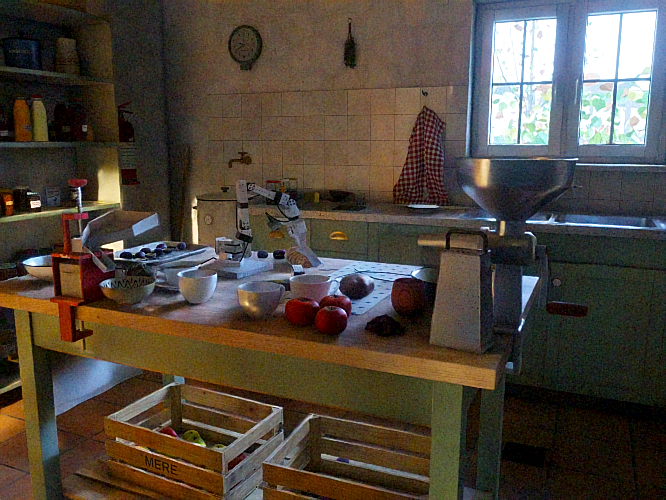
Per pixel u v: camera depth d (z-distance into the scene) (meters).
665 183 2.931
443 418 1.170
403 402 1.210
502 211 1.177
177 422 2.115
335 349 1.167
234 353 1.370
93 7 3.490
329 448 1.858
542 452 2.404
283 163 3.806
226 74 3.886
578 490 2.140
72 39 3.104
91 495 1.771
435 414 1.176
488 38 3.270
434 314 1.160
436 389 1.166
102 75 3.272
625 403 2.716
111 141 3.322
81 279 1.430
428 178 3.355
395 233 2.987
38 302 1.507
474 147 3.419
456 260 1.125
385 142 3.500
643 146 3.042
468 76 3.249
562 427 2.614
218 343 1.287
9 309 3.135
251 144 3.882
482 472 1.791
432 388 1.178
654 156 3.028
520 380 2.844
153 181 4.085
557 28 3.118
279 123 3.771
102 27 3.218
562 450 2.419
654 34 2.971
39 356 1.680
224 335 1.276
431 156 3.284
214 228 3.569
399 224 2.970
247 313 1.324
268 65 3.750
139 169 3.948
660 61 2.949
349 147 3.600
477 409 2.791
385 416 1.257
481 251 1.154
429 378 1.094
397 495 1.442
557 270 2.690
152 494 1.778
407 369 1.109
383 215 2.986
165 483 1.758
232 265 1.794
